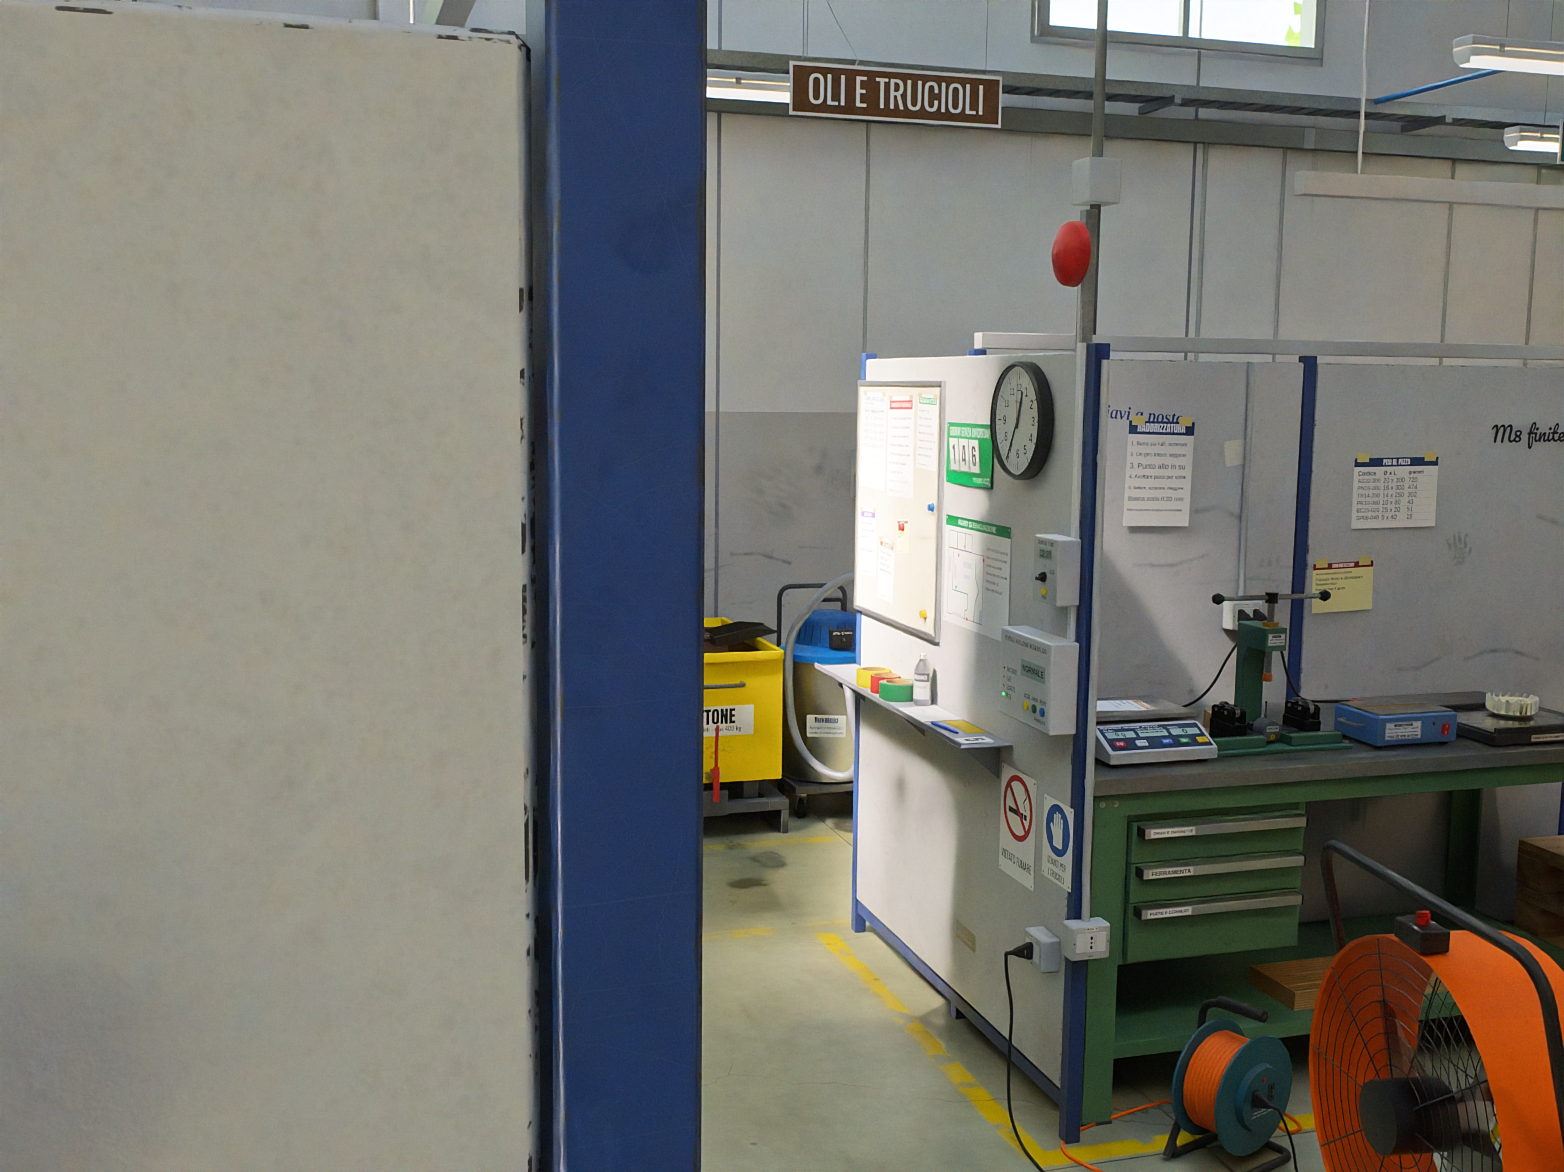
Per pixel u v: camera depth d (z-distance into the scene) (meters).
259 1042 0.384
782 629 7.338
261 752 0.376
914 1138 3.770
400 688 0.383
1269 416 4.528
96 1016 0.372
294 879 0.382
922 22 7.161
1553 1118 2.500
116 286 0.353
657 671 0.400
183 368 0.360
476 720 0.390
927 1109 3.922
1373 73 7.877
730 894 5.559
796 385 7.206
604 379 0.386
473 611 0.386
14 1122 0.370
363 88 0.363
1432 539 4.747
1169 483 4.455
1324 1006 3.066
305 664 0.376
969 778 4.242
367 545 0.377
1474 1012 2.582
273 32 0.356
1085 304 3.563
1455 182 5.787
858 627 5.063
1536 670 4.925
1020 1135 3.791
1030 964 3.789
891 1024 4.442
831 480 7.315
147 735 0.368
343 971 0.388
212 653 0.370
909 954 4.725
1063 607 3.686
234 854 0.377
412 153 0.368
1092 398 3.519
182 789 0.371
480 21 6.600
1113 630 4.468
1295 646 4.651
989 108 6.355
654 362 0.389
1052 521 3.729
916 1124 3.842
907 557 4.610
